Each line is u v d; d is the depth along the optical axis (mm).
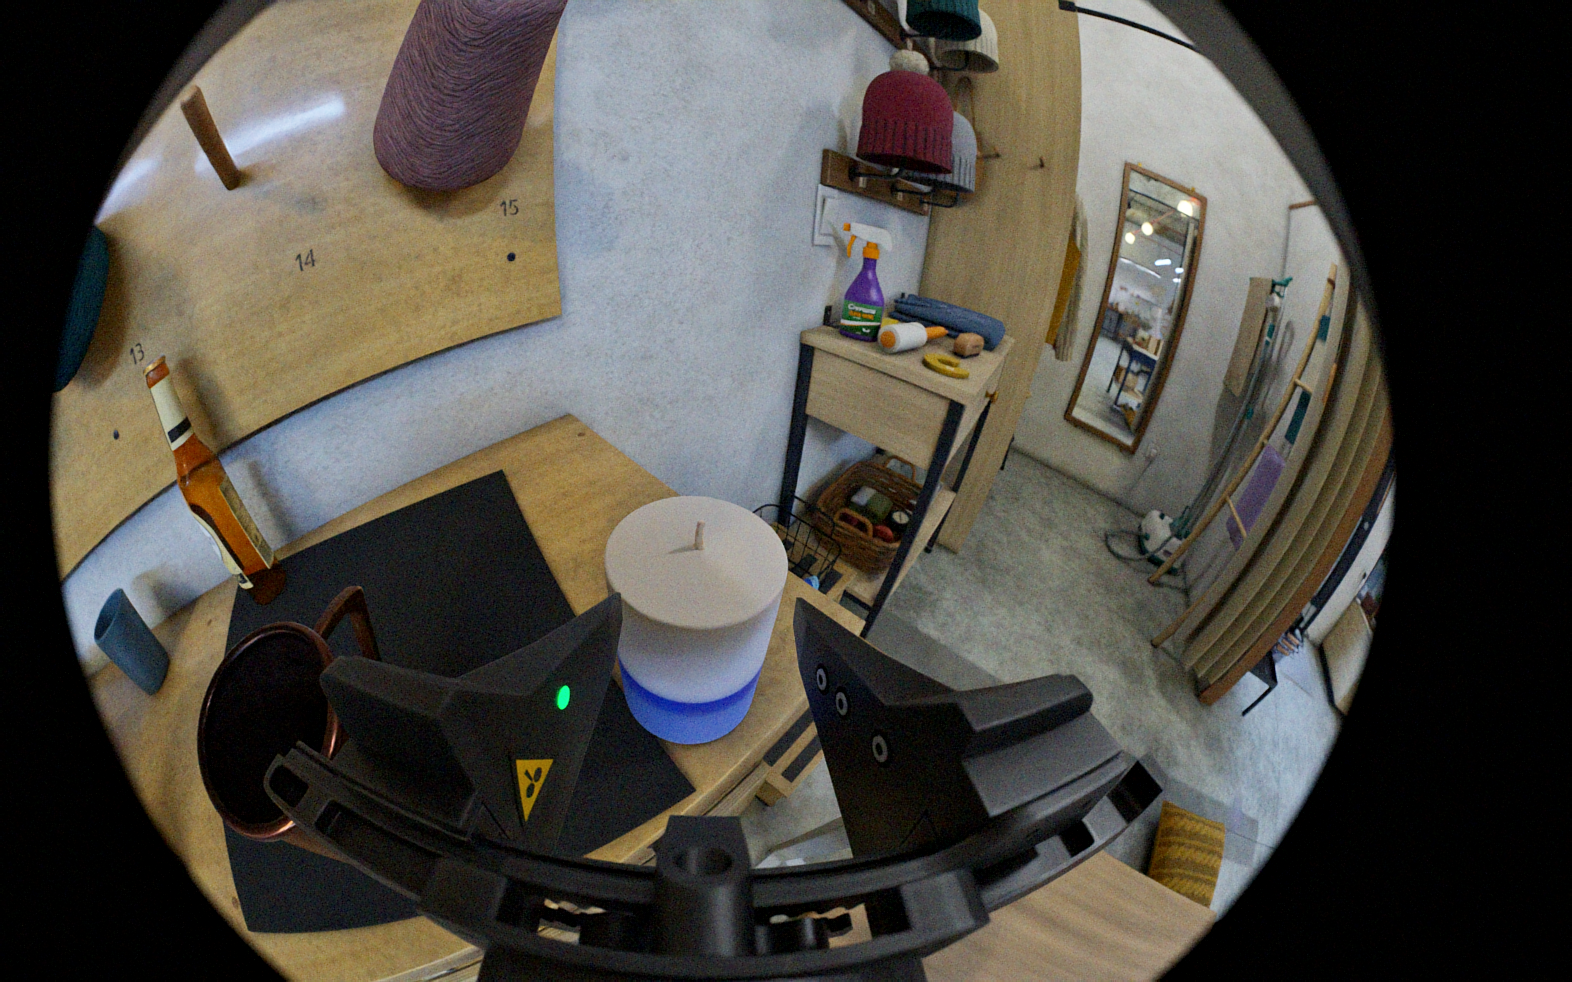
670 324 549
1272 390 643
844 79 543
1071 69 486
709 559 154
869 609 938
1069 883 89
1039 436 2012
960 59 652
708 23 336
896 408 710
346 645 192
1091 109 979
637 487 374
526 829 52
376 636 206
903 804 51
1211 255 823
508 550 292
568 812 146
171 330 94
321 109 126
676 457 677
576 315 440
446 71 119
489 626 234
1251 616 449
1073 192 697
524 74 154
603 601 109
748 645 146
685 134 416
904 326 697
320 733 84
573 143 333
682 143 421
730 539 164
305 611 202
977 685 976
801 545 913
